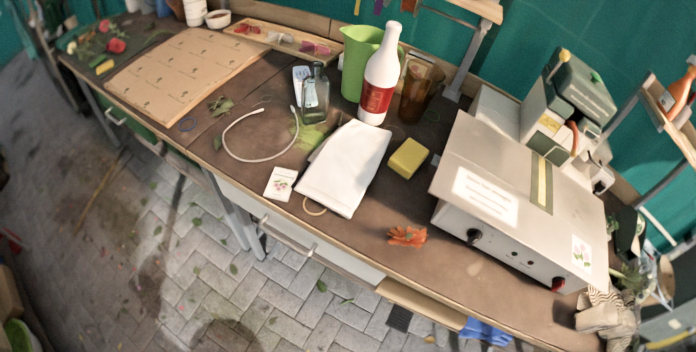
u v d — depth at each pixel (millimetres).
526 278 529
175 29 967
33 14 717
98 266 1161
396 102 797
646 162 733
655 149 661
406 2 654
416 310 995
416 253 539
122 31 968
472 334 990
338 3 1084
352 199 574
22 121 1638
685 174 579
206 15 951
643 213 882
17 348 475
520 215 470
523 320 472
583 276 407
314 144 662
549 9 656
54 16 1797
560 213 489
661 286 587
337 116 728
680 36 312
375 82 601
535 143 566
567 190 533
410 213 589
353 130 676
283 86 776
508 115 659
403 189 622
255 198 584
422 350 1207
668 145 599
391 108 777
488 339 982
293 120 700
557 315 480
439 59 839
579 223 482
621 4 440
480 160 535
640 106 632
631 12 430
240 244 1334
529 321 471
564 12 622
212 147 621
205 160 598
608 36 560
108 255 1213
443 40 984
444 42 991
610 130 604
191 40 875
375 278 610
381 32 661
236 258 1359
